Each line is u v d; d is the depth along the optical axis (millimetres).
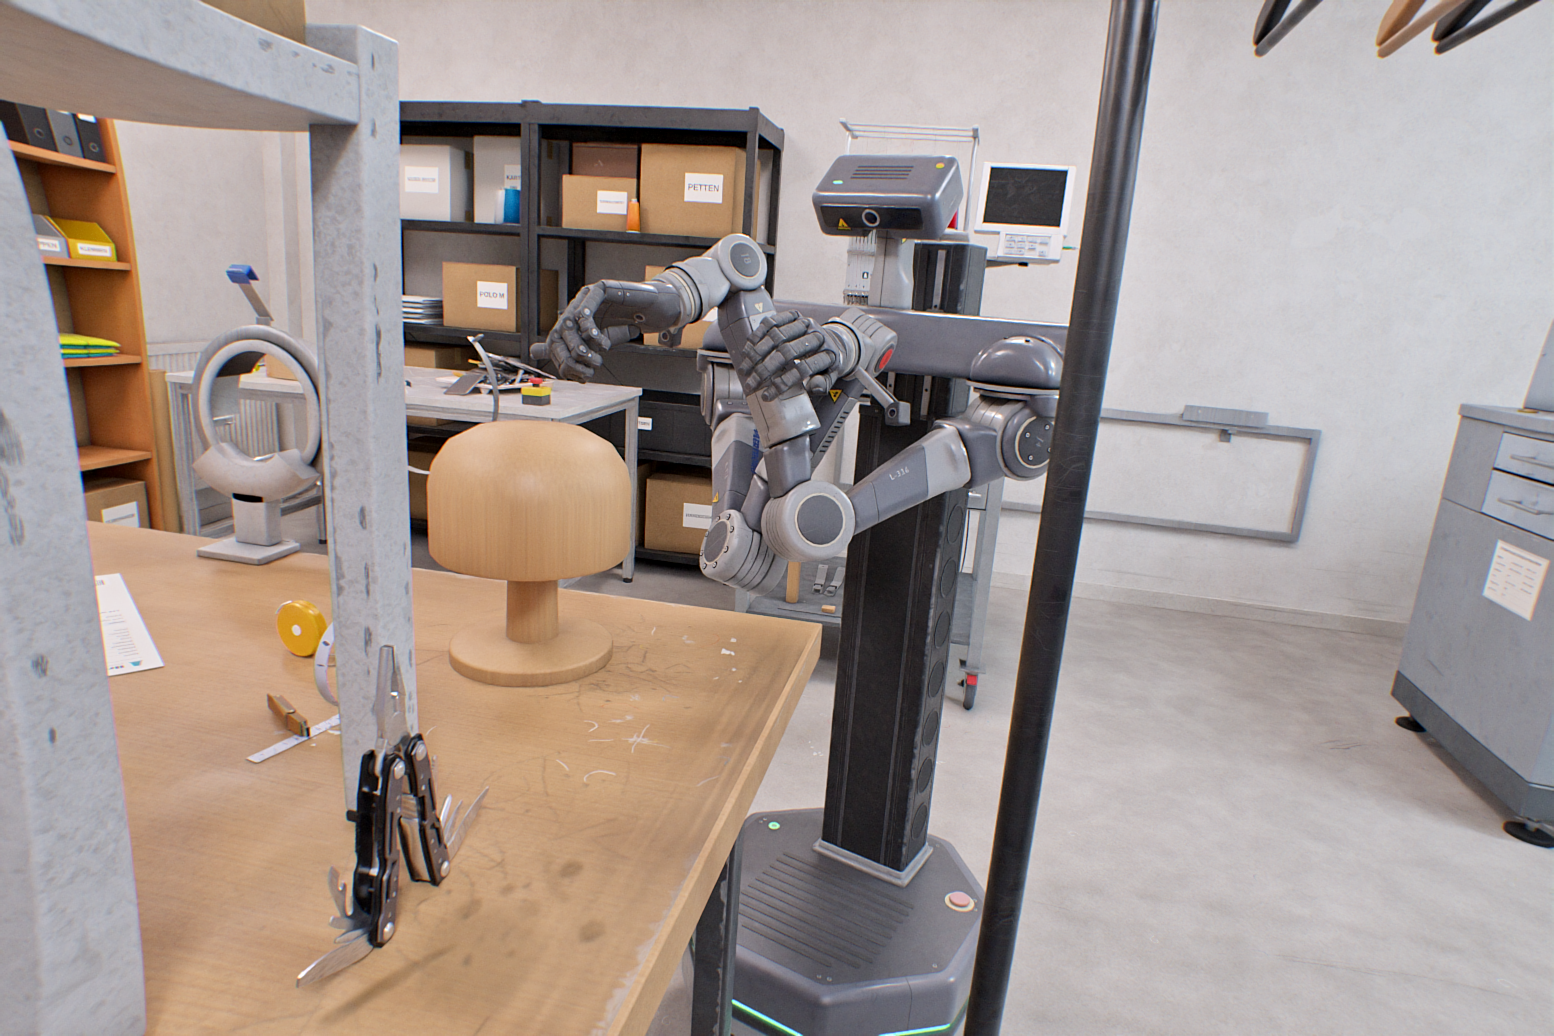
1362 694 3167
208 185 3901
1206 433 3757
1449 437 3574
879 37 3637
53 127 3012
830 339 959
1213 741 2738
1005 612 3743
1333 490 3710
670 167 3529
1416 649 2842
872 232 2660
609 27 3830
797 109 3765
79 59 381
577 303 922
